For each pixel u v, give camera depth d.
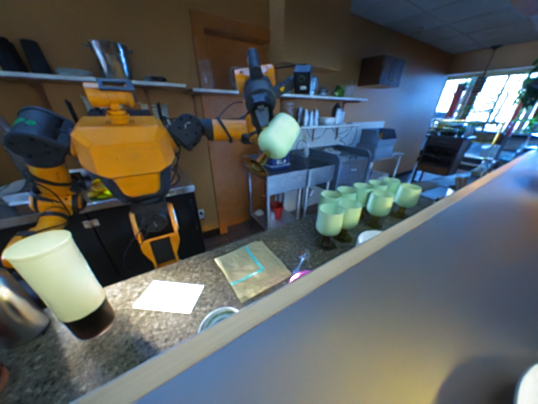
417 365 0.123
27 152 0.545
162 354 0.128
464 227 0.270
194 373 0.118
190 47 1.507
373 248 0.228
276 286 0.502
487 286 0.179
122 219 1.155
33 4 1.066
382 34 2.511
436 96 3.946
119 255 1.228
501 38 2.818
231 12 1.559
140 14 1.296
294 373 0.118
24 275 0.284
